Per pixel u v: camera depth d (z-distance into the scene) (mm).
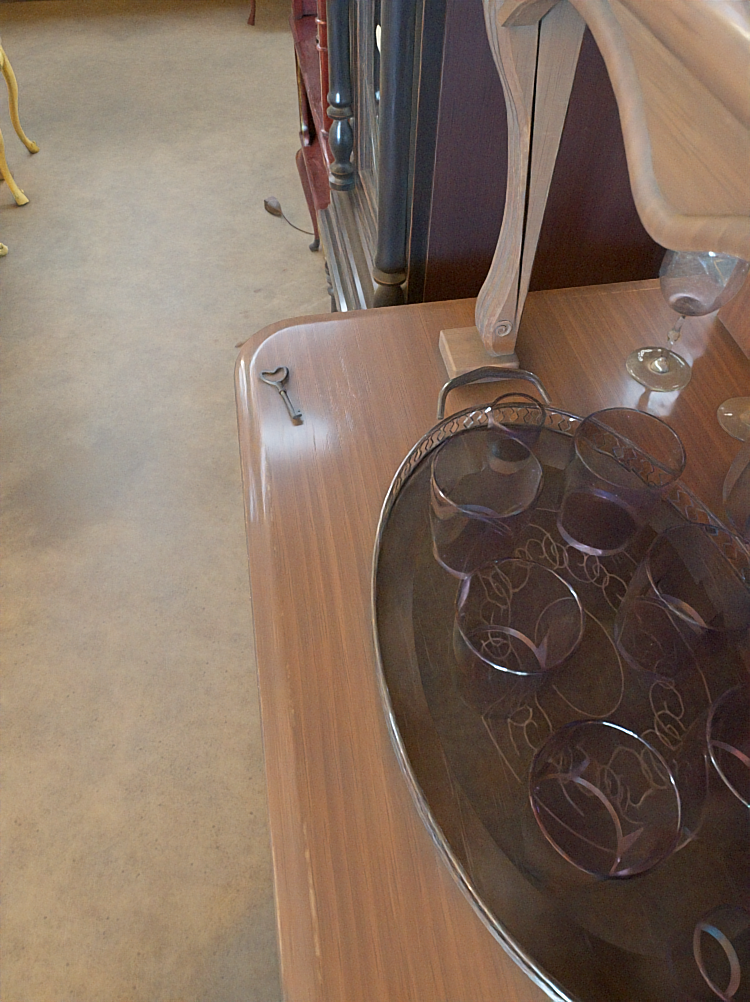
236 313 2277
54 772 1417
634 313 737
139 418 1998
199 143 2931
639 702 483
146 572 1696
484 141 716
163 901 1283
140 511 1804
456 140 710
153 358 2147
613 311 738
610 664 499
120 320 2252
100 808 1377
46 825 1358
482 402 658
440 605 527
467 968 394
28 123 3022
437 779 452
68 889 1293
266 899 1286
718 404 658
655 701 484
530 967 390
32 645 1581
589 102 702
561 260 852
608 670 497
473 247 816
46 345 2179
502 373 617
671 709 480
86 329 2225
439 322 726
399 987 389
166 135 2969
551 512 579
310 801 446
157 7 3803
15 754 1438
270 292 2343
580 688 489
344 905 412
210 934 1253
